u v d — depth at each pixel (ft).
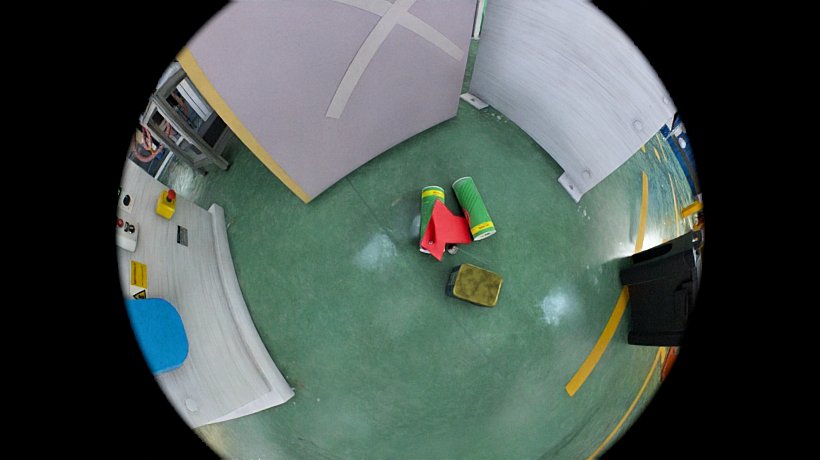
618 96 0.662
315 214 1.862
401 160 2.041
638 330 1.022
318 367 1.380
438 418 1.204
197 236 1.255
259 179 2.067
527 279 1.609
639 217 1.789
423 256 1.709
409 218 1.823
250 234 1.812
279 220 1.855
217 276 1.363
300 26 0.466
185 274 0.879
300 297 1.597
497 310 1.535
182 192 2.228
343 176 1.902
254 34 0.328
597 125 1.125
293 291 1.614
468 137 2.154
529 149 2.117
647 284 0.998
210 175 2.238
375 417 1.214
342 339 1.480
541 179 1.963
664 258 0.719
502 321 1.500
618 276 1.519
